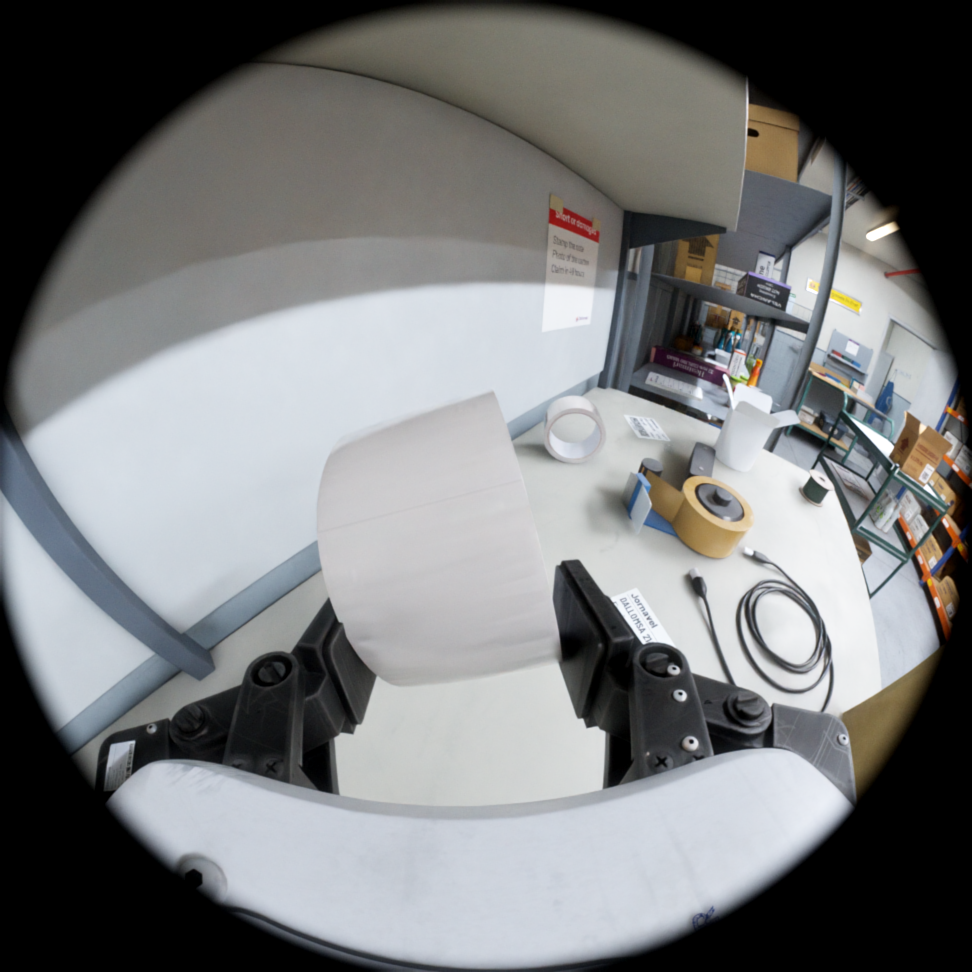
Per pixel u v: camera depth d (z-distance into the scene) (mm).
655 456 494
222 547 195
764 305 538
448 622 61
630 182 302
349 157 131
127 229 59
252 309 149
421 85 112
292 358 188
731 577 290
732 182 185
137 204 55
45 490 65
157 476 137
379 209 174
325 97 86
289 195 122
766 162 298
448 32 54
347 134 117
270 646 230
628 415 621
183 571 169
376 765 165
